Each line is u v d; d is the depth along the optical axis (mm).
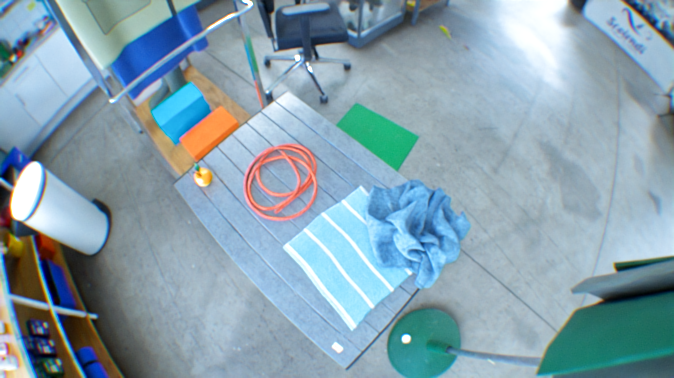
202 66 2186
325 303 740
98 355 1028
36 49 1311
